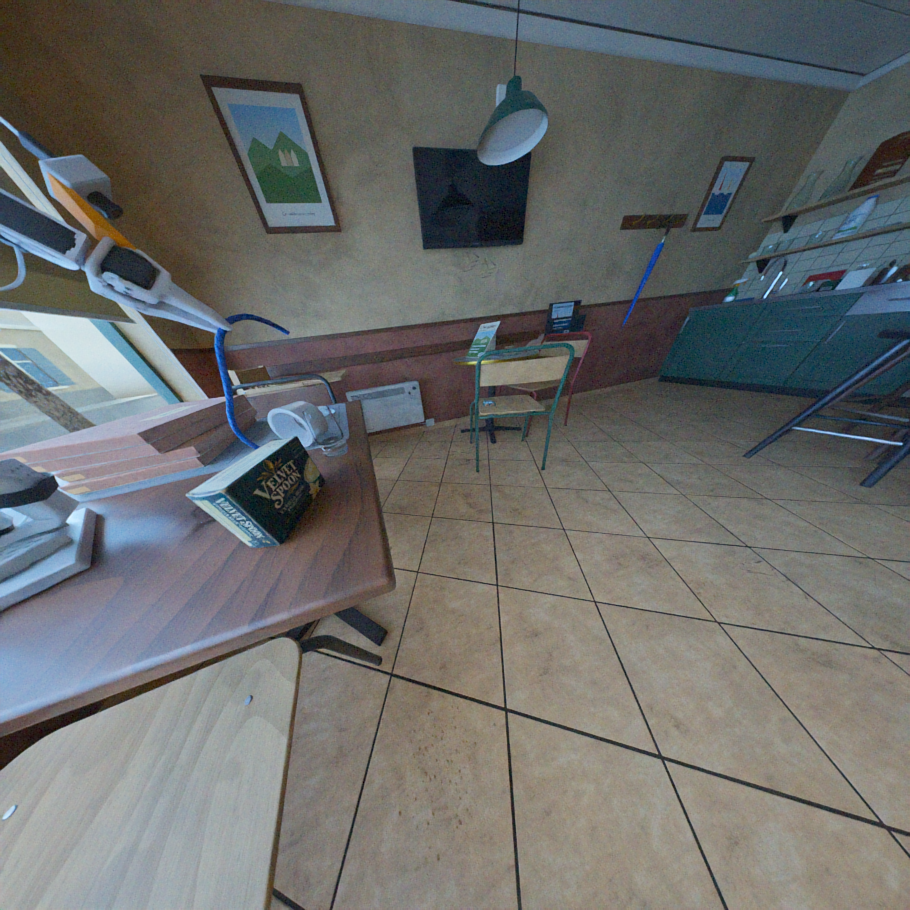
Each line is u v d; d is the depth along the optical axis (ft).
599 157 4.397
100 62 2.609
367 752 1.552
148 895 0.618
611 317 6.515
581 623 2.068
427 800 1.365
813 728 1.432
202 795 0.753
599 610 2.149
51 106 2.668
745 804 1.242
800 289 6.047
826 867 1.085
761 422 4.967
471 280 4.959
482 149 3.260
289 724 0.876
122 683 0.430
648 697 1.626
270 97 3.021
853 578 2.135
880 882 1.045
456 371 6.074
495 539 3.010
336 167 3.537
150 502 0.981
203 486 0.547
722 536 2.671
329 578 0.551
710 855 1.138
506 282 5.186
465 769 1.446
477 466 4.439
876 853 1.099
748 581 2.216
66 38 2.490
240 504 0.550
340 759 1.539
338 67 3.059
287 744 0.832
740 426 4.918
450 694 1.762
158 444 1.108
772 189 5.752
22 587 0.590
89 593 0.593
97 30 2.511
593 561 2.581
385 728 1.641
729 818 1.213
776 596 2.079
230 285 3.934
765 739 1.417
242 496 0.558
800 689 1.578
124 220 3.254
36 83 2.574
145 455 1.095
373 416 5.807
